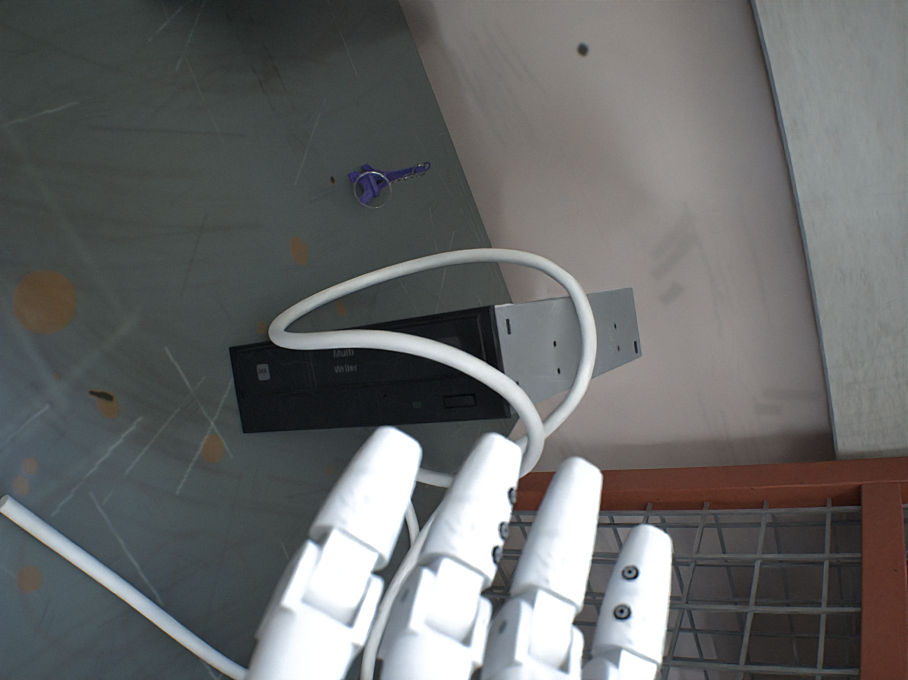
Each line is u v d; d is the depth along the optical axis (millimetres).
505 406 260
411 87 495
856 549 595
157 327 301
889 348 493
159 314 303
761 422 624
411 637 109
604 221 588
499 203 620
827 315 502
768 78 477
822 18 404
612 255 601
